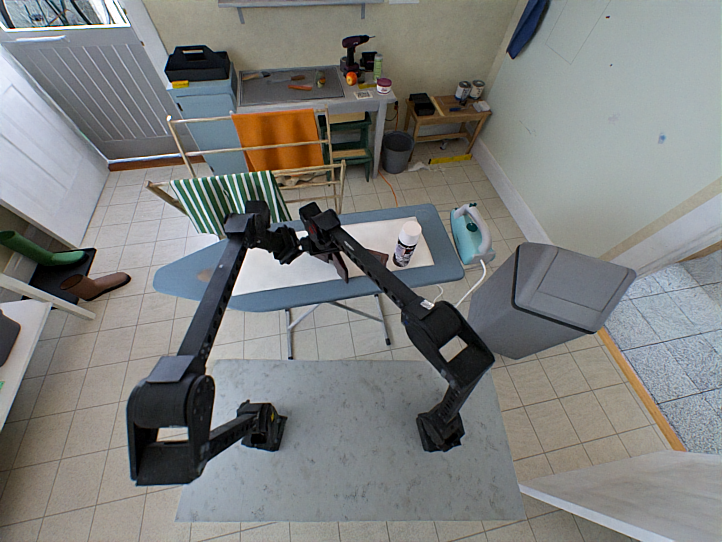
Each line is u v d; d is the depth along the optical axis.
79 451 1.383
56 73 1.904
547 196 1.942
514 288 1.236
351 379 0.891
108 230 2.109
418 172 2.550
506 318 1.305
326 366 0.910
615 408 1.552
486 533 1.264
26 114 1.767
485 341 1.603
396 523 1.274
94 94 2.053
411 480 0.758
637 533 0.787
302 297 0.908
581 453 1.436
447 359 1.670
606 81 1.460
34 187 1.749
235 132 2.013
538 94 1.887
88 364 1.600
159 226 2.142
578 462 1.415
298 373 0.896
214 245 1.007
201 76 1.741
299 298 0.906
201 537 1.231
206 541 1.225
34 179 1.756
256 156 1.325
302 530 1.253
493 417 0.844
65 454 1.375
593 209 1.633
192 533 1.237
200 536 1.233
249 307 0.885
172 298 1.830
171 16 1.665
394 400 0.862
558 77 1.724
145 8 1.606
